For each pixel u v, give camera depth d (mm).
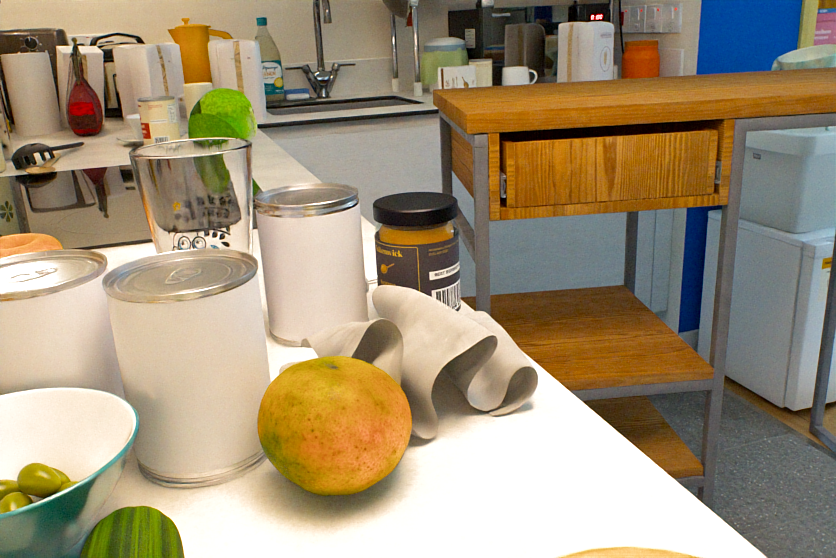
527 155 1292
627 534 357
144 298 374
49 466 389
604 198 1329
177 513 389
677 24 2326
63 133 1960
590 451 426
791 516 1773
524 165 1297
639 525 363
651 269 2526
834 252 1950
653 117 1295
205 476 409
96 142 1764
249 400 412
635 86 1575
